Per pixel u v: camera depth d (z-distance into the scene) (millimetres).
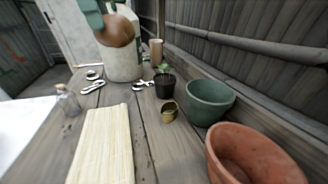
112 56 491
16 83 1959
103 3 307
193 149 295
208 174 243
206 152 206
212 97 384
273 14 423
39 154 295
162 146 300
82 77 602
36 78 2296
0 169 376
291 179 182
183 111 403
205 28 715
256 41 466
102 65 732
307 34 369
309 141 224
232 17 548
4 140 447
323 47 350
